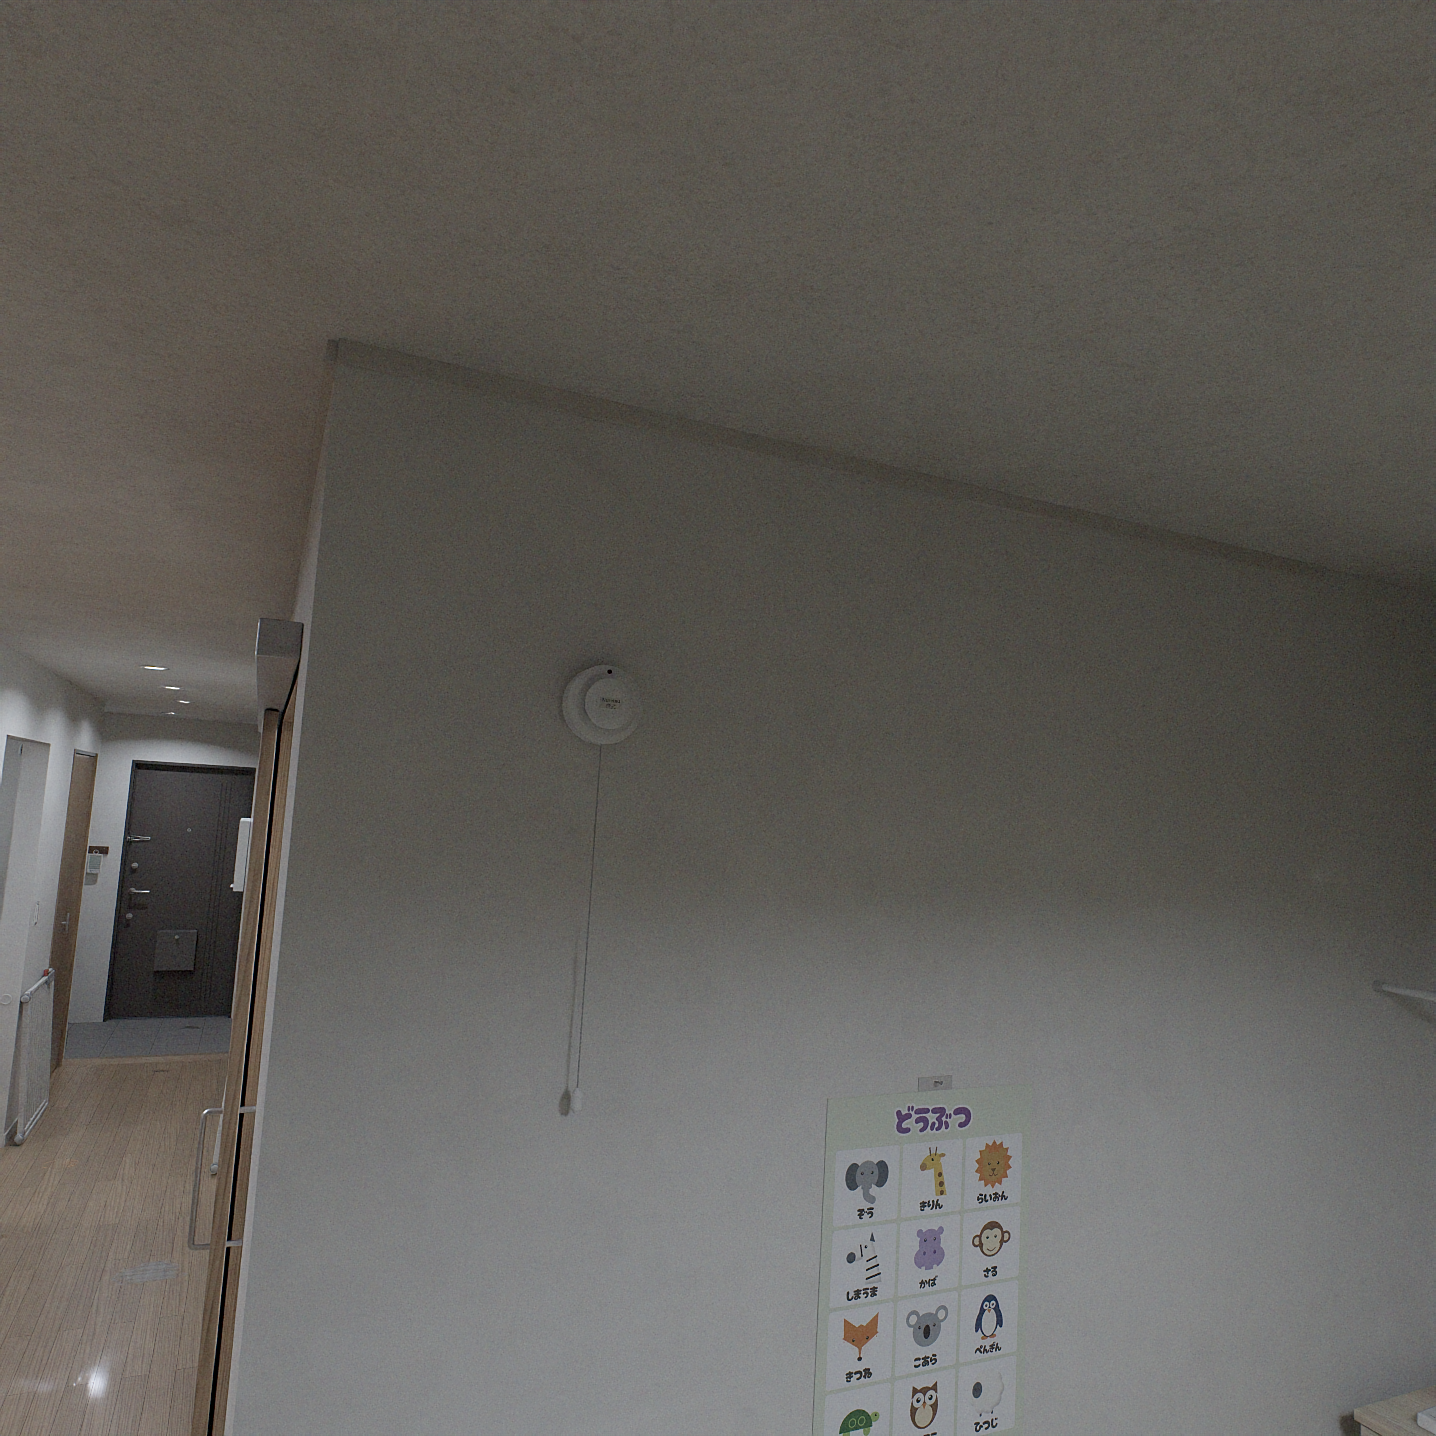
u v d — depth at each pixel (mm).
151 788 8079
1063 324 1047
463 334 1147
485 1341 1182
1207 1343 1656
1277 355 1087
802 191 851
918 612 1507
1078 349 1100
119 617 3281
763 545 1404
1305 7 635
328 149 831
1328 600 1904
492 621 1239
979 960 1513
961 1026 1492
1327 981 1835
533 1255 1211
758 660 1390
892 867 1459
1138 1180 1616
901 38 679
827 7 657
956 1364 1449
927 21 663
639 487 1332
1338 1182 1813
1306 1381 1747
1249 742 1789
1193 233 878
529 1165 1216
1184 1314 1639
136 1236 4141
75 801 6178
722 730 1360
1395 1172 1880
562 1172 1232
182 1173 4839
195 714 7611
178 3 685
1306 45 665
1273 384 1156
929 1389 1427
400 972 1168
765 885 1372
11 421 1515
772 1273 1340
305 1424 1098
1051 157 790
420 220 926
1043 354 1116
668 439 1354
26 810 5171
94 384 1355
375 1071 1150
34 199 928
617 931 1281
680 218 899
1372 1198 1848
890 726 1473
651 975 1296
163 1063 6717
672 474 1353
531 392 1266
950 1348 1446
